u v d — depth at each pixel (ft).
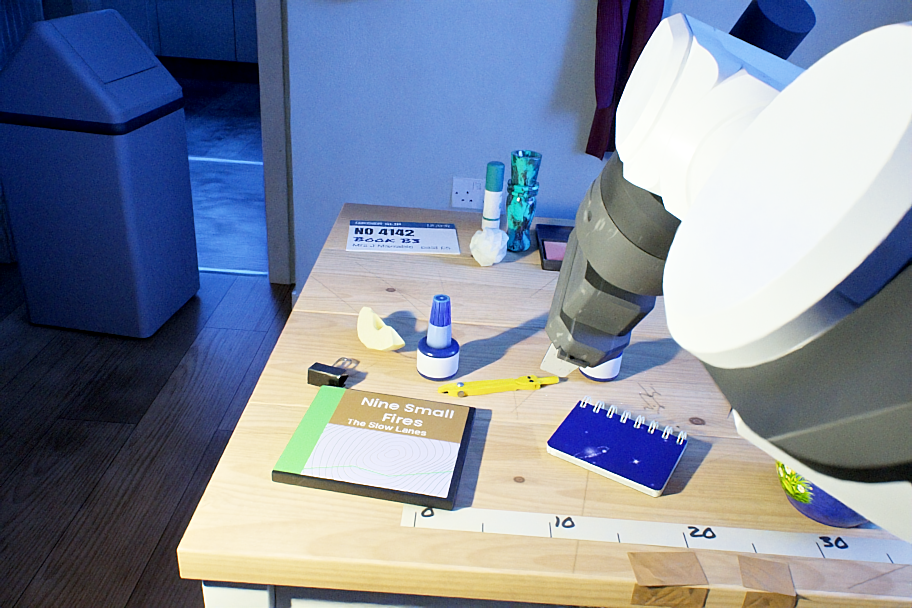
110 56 6.415
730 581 1.737
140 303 6.887
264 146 7.649
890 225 0.381
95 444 5.737
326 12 6.334
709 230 0.545
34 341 6.953
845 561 1.819
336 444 2.018
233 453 2.014
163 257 7.131
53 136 6.271
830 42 6.345
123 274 6.759
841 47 0.525
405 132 6.766
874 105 0.435
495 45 6.419
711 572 1.758
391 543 1.768
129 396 6.306
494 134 6.755
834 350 0.396
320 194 7.043
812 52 6.384
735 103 0.993
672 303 0.528
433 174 6.931
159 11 16.289
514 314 2.828
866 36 0.499
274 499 1.871
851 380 0.371
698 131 1.019
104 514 5.107
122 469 5.512
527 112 6.662
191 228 7.623
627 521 1.886
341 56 6.489
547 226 3.605
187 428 5.985
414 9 6.307
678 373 2.536
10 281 7.951
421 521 1.836
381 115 6.703
